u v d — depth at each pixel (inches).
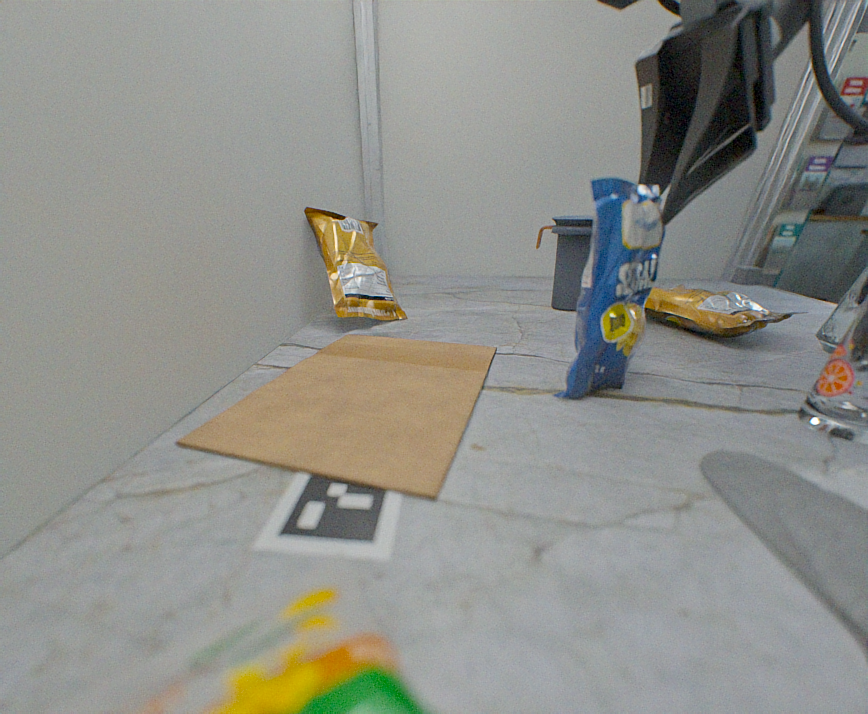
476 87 30.08
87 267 8.97
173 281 11.76
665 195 32.44
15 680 5.53
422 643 5.98
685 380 14.83
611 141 30.90
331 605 5.21
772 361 16.59
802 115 27.44
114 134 9.41
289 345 19.20
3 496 7.52
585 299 12.56
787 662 5.64
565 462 10.15
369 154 32.46
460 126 31.59
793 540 7.45
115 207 9.59
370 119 31.13
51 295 8.20
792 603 6.48
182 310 12.24
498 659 5.75
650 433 11.40
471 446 10.88
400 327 21.82
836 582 6.57
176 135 11.46
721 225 33.11
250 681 4.04
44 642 6.03
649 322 22.29
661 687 5.38
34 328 7.90
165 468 10.13
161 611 6.50
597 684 5.43
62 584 6.98
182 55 11.45
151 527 8.24
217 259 13.85
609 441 11.03
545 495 9.00
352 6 27.18
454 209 35.03
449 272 38.14
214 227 13.56
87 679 5.54
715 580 6.90
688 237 33.93
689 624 6.18
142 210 10.43
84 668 5.68
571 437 11.24
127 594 6.79
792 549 7.34
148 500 9.01
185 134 11.83
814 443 10.83
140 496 9.14
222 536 7.99
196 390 13.16
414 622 6.28
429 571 7.16
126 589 6.88
